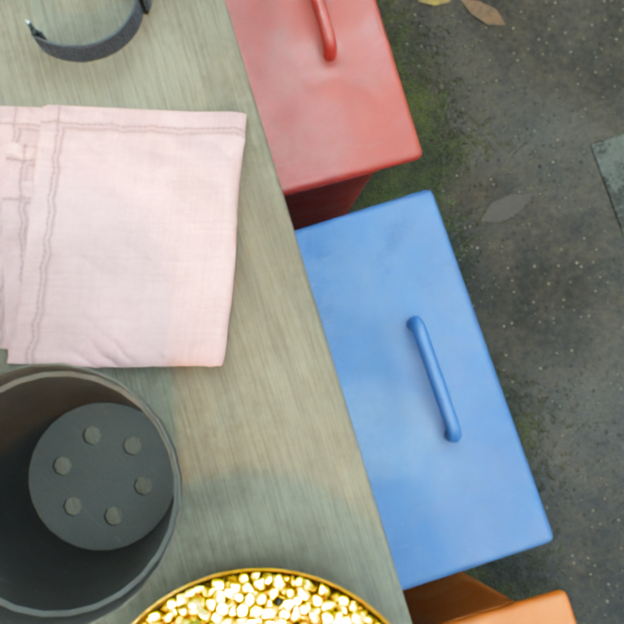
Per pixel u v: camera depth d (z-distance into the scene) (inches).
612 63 58.18
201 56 17.00
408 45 58.35
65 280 16.33
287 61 36.23
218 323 15.99
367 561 15.90
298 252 16.58
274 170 16.78
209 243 16.28
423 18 58.57
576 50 58.28
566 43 58.34
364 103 36.01
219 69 16.97
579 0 58.68
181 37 17.05
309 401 16.23
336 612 14.27
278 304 16.44
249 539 15.95
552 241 56.83
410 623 15.81
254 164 16.75
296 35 36.35
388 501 34.17
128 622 15.79
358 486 16.05
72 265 16.36
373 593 15.84
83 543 15.87
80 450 16.06
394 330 34.94
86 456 16.05
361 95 36.05
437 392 33.26
